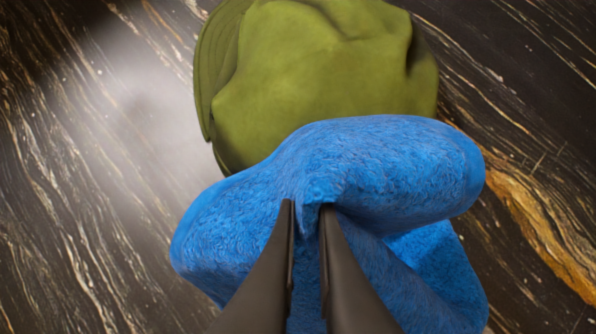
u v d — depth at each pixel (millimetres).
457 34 386
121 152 374
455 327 263
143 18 414
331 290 104
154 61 399
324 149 148
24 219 363
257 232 152
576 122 354
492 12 391
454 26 388
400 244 331
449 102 367
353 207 156
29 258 352
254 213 161
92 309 336
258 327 90
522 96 364
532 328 309
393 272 201
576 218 330
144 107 385
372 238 185
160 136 376
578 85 364
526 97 364
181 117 380
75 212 361
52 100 396
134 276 342
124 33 411
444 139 168
